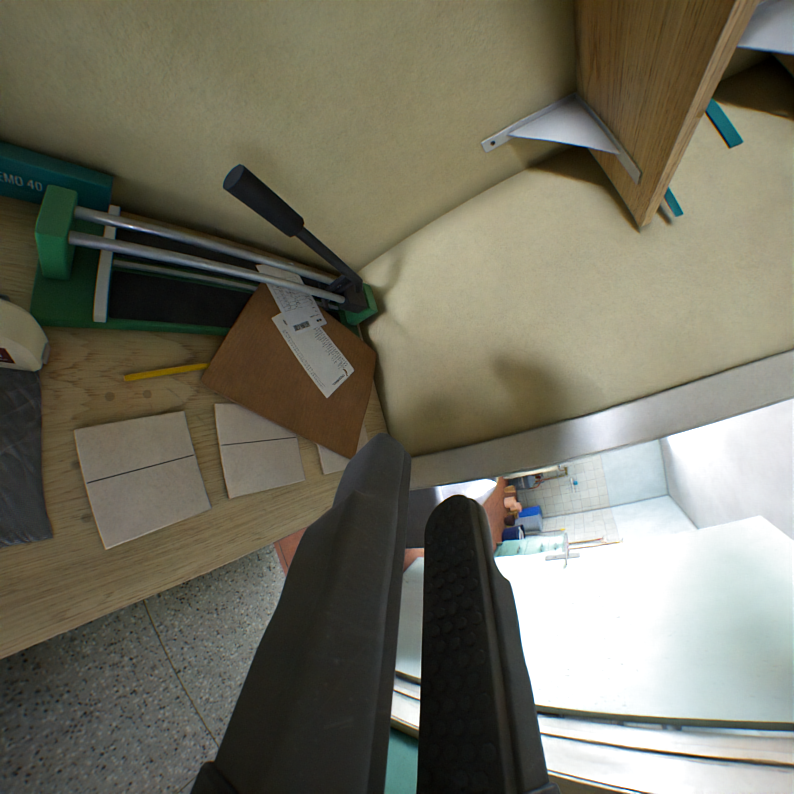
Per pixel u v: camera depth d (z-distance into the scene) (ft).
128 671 1.463
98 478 0.521
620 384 1.054
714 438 5.109
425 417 1.637
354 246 1.551
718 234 0.713
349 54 0.511
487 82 0.666
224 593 2.602
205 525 0.761
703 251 0.766
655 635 1.826
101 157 0.484
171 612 2.041
